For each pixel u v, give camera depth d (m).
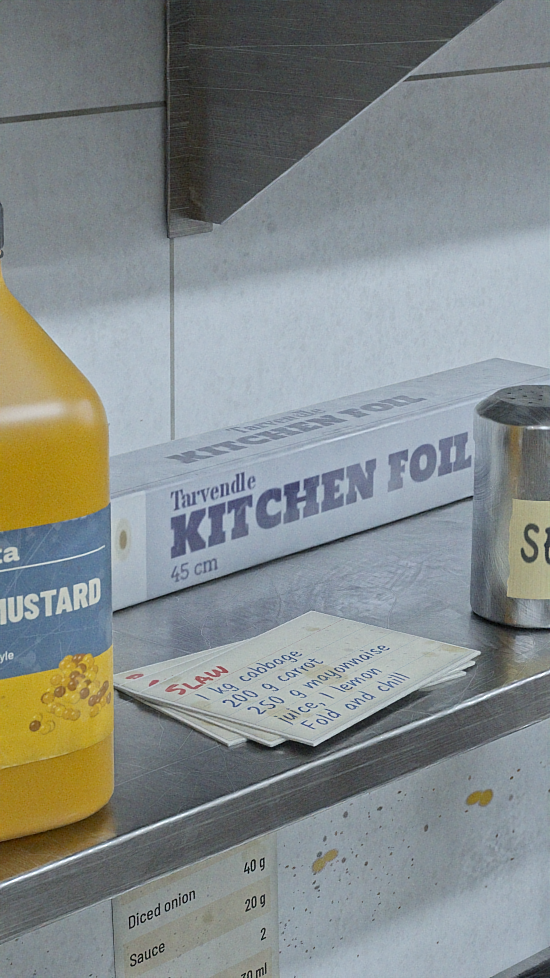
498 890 1.741
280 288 1.435
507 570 1.185
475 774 1.688
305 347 1.462
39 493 0.899
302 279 1.447
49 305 1.303
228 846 0.992
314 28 1.252
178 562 1.241
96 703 0.942
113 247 1.329
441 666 1.125
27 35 1.252
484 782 1.699
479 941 1.737
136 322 1.354
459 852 1.695
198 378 1.400
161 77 1.328
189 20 1.324
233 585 1.258
